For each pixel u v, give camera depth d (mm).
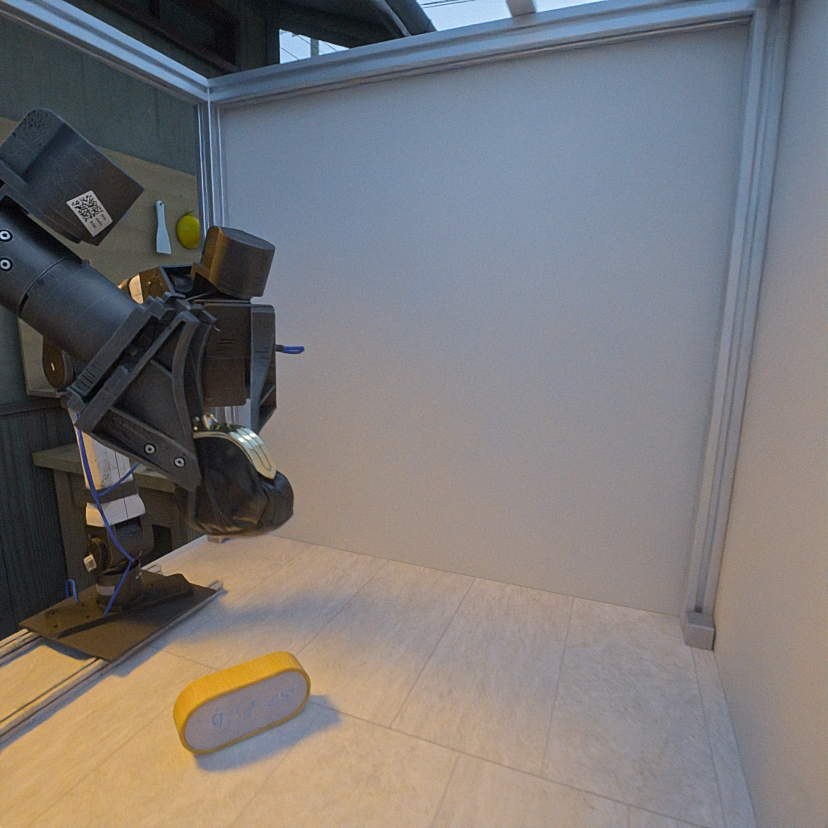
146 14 1613
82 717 599
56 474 1467
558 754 559
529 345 833
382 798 506
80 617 738
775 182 630
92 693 638
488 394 873
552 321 812
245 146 962
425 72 809
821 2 496
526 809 495
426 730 592
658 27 663
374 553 1020
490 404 875
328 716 611
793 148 565
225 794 506
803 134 533
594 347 796
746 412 685
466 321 864
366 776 530
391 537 998
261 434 1072
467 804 500
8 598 1426
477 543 932
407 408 935
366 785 520
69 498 1464
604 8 672
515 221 805
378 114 855
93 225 327
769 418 579
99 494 705
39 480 1482
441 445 923
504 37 725
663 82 696
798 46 566
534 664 708
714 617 752
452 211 839
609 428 809
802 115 539
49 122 308
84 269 334
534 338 828
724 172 690
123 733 578
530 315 823
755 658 542
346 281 934
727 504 729
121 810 485
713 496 742
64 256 328
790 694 435
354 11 2187
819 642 390
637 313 764
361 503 1010
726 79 669
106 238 1569
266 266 526
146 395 340
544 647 745
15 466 1417
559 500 861
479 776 532
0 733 553
